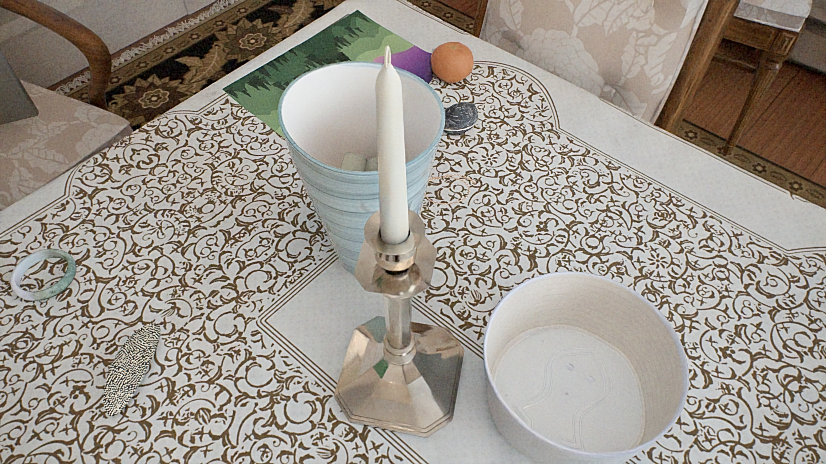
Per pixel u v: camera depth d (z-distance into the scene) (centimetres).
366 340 70.5
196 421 67.2
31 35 203.4
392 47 105.3
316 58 103.6
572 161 89.7
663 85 94.4
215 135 93.0
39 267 79.1
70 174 88.2
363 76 68.5
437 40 106.3
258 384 69.7
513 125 94.2
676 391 61.7
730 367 70.8
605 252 80.2
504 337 70.5
